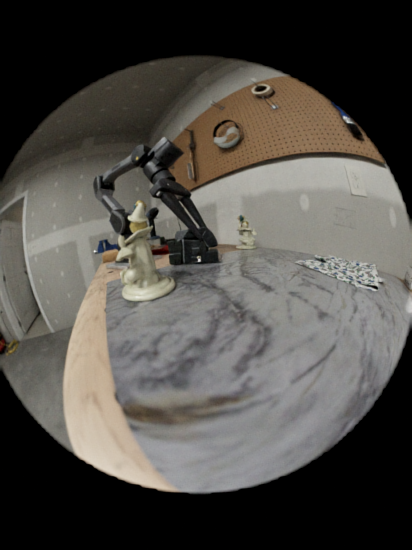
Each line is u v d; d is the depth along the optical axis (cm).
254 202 52.9
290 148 27.1
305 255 33.3
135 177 142.5
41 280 91.0
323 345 5.9
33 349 57.0
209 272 24.6
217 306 13.5
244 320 10.8
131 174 137.7
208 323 11.0
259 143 35.7
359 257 21.7
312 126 13.1
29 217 59.5
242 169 50.7
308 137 18.2
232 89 21.3
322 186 26.3
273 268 23.7
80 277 130.1
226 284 18.7
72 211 105.1
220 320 11.2
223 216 70.7
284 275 19.6
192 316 12.2
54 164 57.8
